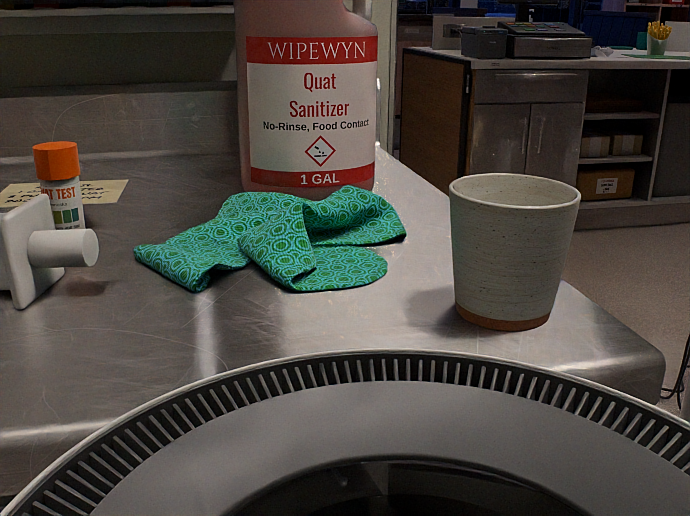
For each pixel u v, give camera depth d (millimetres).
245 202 672
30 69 896
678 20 7462
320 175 701
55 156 575
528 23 3134
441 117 3298
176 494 204
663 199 3483
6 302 482
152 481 204
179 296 495
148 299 489
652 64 3147
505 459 230
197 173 848
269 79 669
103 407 358
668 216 3562
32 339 429
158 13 795
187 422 237
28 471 340
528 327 446
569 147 3208
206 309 475
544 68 3029
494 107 3049
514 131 3113
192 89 924
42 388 375
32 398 365
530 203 479
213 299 491
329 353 272
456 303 471
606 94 3555
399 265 557
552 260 426
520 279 426
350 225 628
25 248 472
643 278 2856
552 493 218
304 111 675
